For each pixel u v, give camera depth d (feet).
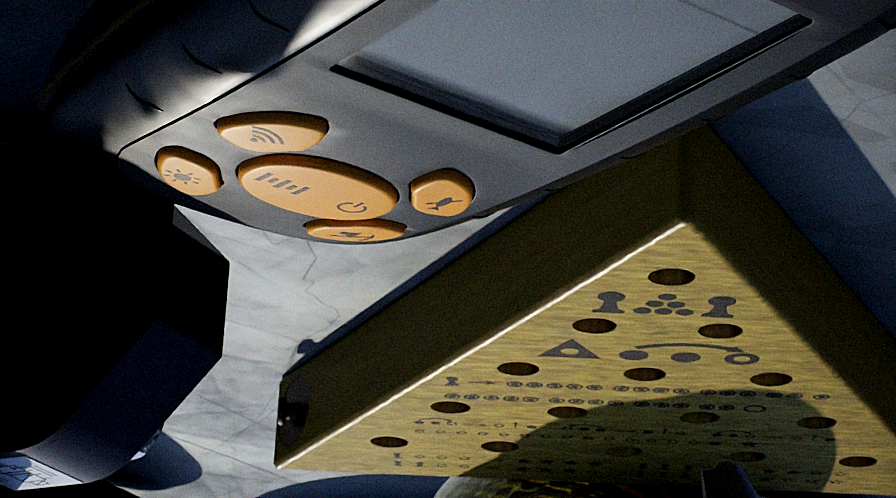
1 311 1.049
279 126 0.877
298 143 0.889
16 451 1.016
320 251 1.260
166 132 0.906
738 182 1.109
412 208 0.957
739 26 0.814
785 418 1.305
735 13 0.805
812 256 1.210
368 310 1.345
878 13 0.796
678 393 1.271
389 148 0.898
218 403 1.528
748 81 0.839
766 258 1.134
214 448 1.628
